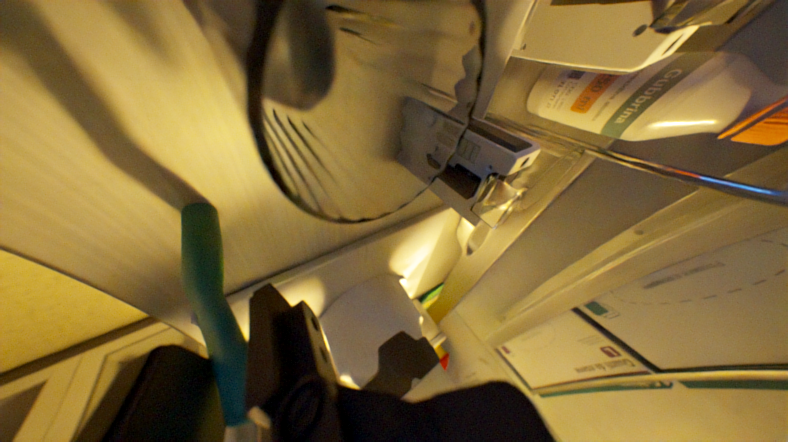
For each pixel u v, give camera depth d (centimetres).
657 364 31.5
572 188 37.7
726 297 25.8
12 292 90.1
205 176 12.7
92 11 8.4
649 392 39.6
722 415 35.1
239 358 7.5
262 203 15.7
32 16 8.2
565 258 41.7
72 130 9.7
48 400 98.1
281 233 18.5
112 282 14.2
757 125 17.9
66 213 11.2
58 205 11.0
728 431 35.4
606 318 33.6
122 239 12.9
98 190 11.1
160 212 12.8
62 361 111.0
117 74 9.3
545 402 56.2
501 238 49.6
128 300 15.5
